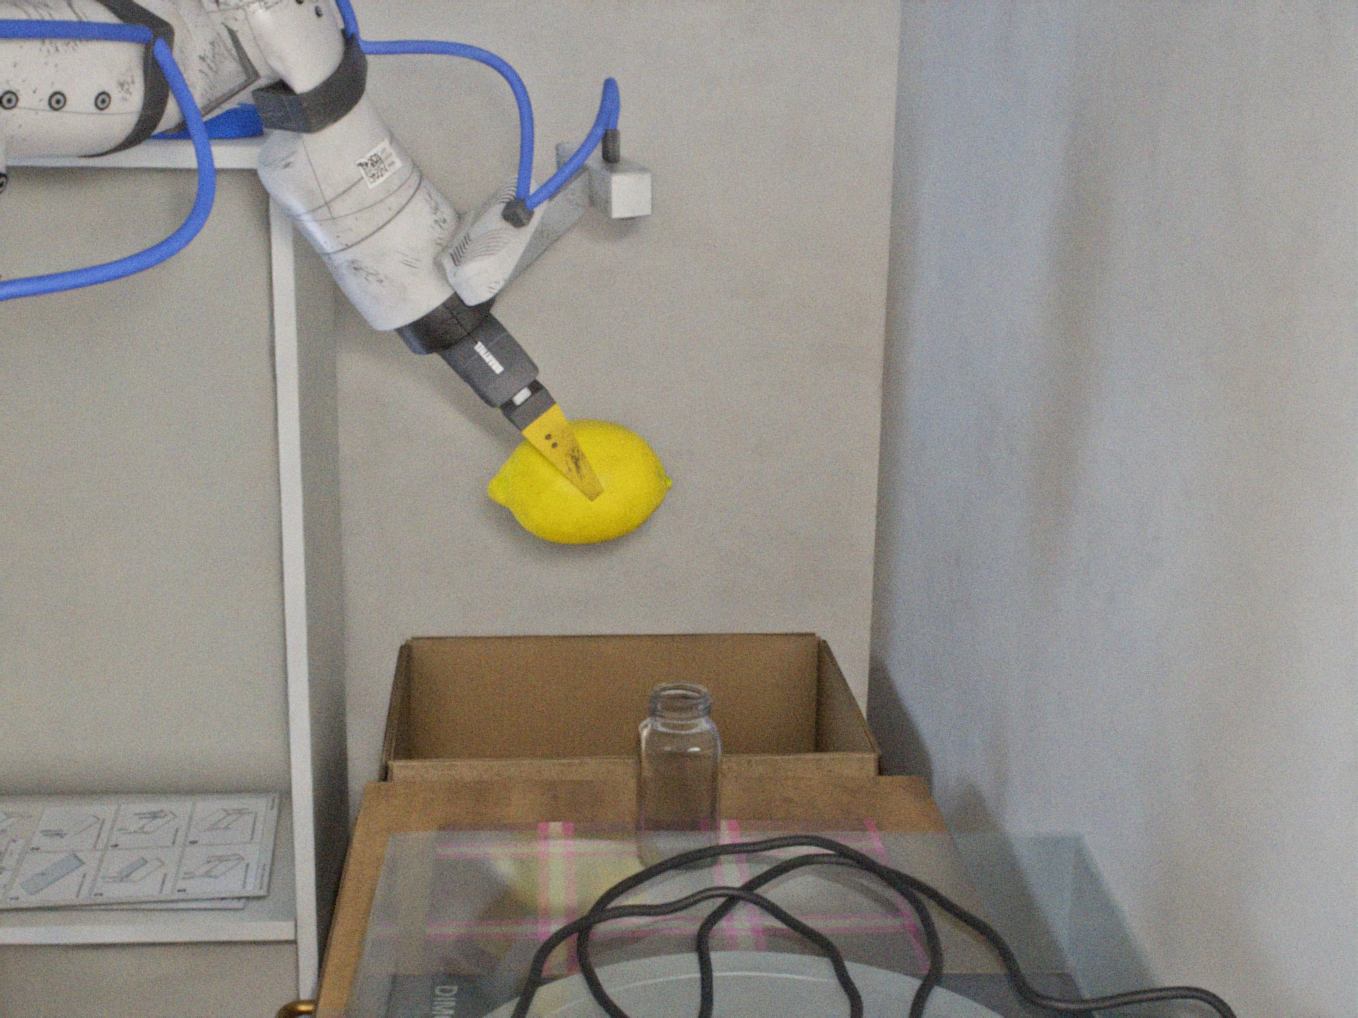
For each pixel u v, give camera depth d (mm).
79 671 1816
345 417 1801
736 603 1881
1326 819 800
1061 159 1205
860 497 1861
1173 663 992
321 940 1637
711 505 1852
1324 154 802
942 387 1560
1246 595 890
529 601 1864
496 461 1824
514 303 1785
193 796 1832
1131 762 1063
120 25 791
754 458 1843
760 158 1766
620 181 1022
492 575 1854
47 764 1838
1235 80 904
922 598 1641
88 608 1800
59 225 1705
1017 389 1316
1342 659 784
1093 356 1135
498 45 1721
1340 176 786
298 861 1584
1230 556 911
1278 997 852
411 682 1832
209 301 1733
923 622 1637
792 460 1846
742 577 1874
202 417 1760
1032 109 1276
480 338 1030
